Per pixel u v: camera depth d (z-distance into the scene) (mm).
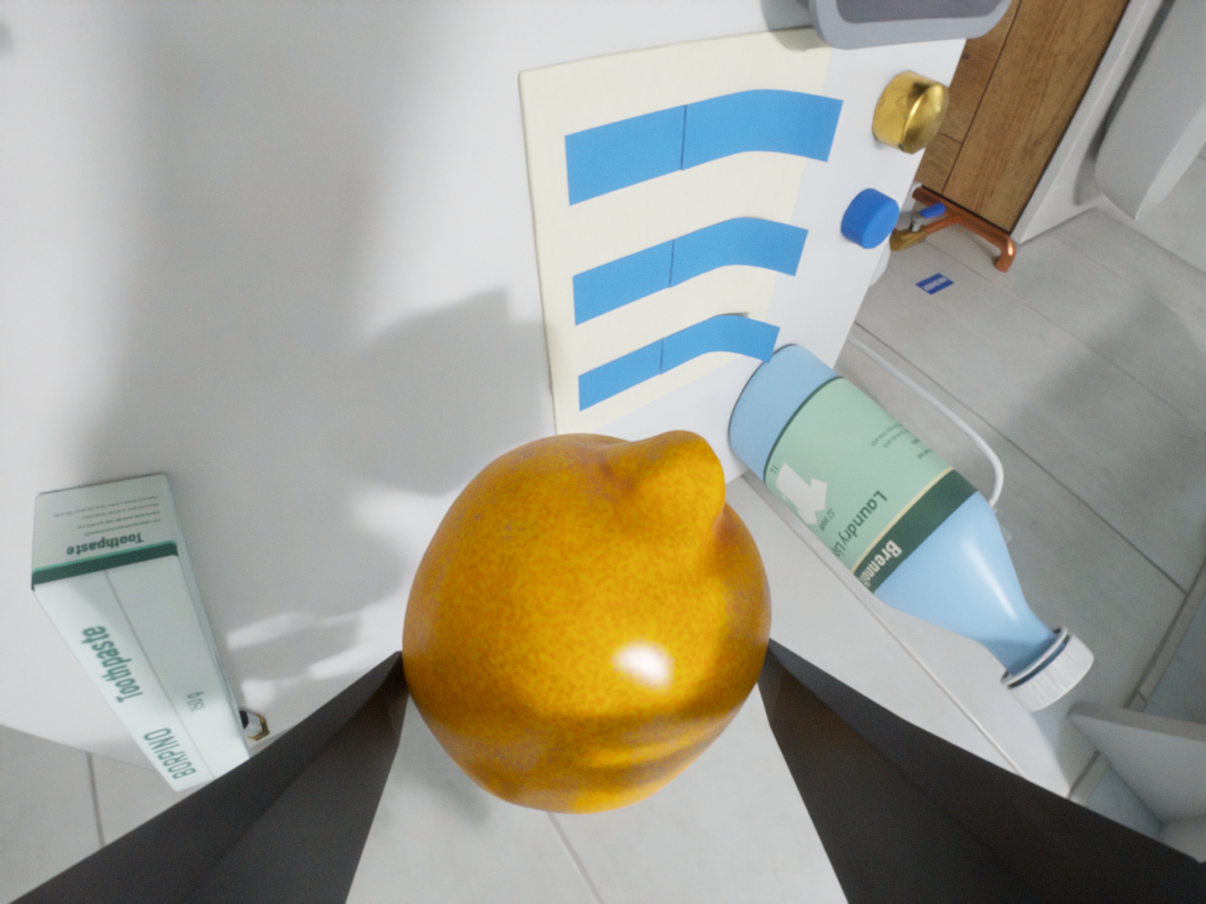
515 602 83
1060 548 474
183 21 95
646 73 163
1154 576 452
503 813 345
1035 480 526
